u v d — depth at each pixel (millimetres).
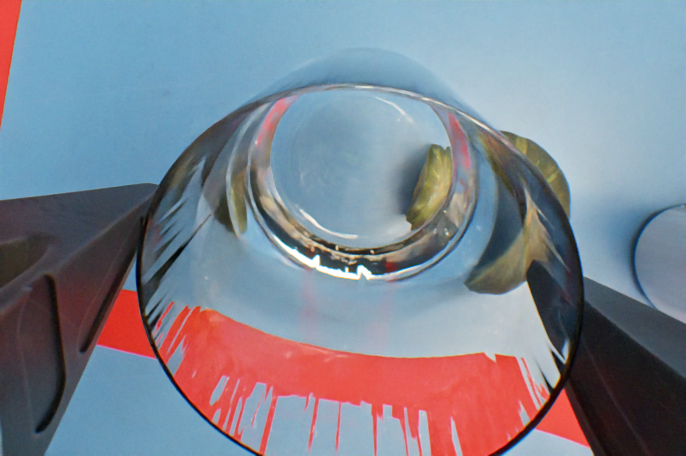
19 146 332
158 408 292
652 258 237
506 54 282
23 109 335
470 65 285
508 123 277
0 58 343
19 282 59
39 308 63
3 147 334
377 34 297
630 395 74
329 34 303
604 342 80
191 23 320
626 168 262
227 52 313
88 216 86
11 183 329
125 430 294
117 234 87
